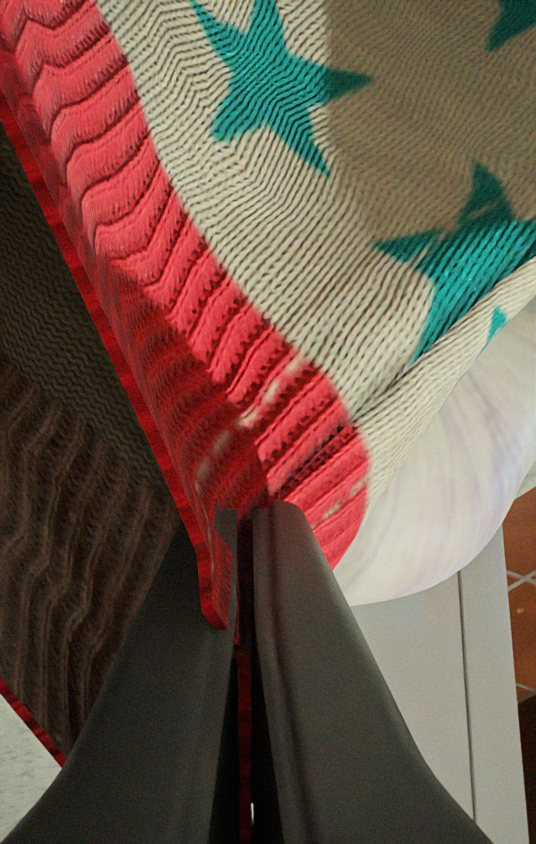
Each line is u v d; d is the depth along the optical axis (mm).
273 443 97
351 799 66
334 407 100
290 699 73
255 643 81
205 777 68
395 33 117
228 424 96
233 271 100
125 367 74
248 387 98
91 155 88
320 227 105
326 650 77
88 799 66
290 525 90
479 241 106
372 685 74
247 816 84
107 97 92
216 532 89
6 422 104
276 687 75
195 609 81
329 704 73
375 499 105
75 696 94
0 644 88
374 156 110
